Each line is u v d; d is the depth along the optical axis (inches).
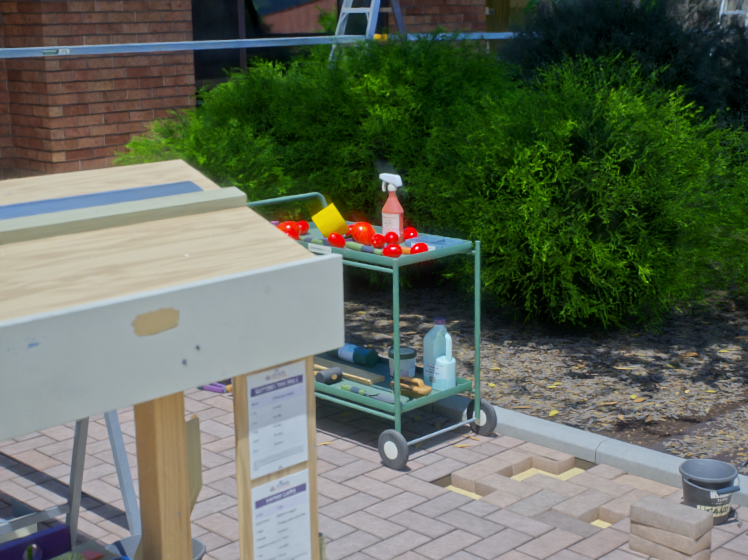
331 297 96.27
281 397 95.42
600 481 174.22
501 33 448.65
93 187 99.29
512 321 255.50
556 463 181.67
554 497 168.88
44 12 361.95
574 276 233.53
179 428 91.31
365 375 196.59
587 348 234.78
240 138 278.36
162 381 85.92
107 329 82.10
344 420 201.72
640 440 185.58
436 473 178.32
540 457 183.89
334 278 96.20
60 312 79.55
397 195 271.86
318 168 279.48
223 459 185.37
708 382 212.58
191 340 87.19
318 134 275.97
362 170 274.05
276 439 95.70
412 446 189.81
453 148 269.44
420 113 265.90
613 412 198.01
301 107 278.59
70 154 374.35
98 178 101.00
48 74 365.35
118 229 93.81
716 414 196.62
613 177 224.40
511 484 173.68
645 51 364.31
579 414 197.72
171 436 90.90
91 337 81.32
